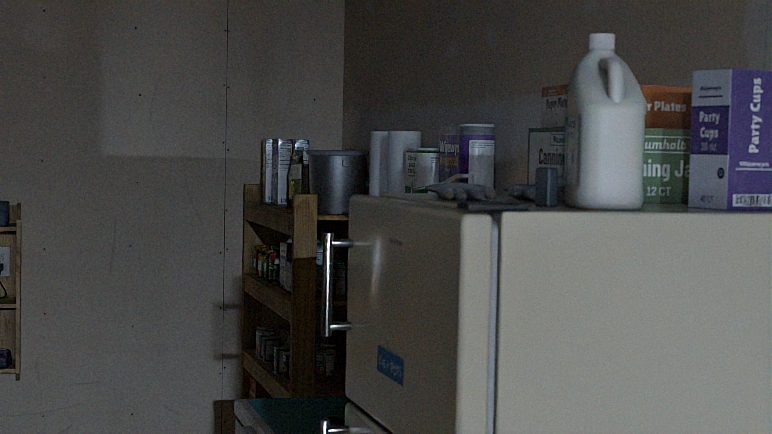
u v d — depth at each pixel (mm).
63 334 6156
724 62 2926
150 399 6274
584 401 2143
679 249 2170
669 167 2570
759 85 2319
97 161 6151
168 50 6203
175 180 6246
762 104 2324
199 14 6230
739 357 2209
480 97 4489
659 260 2163
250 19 6292
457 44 4731
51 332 6142
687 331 2182
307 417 4660
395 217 2448
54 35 6070
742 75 2304
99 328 6196
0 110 6030
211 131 6275
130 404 6252
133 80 6171
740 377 2212
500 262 2099
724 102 2311
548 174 2286
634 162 2215
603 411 2153
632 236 2148
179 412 6312
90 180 6147
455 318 2104
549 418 2130
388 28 5630
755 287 2209
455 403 2102
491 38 4387
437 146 4951
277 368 5588
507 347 2105
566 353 2131
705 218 2179
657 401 2176
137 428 6266
